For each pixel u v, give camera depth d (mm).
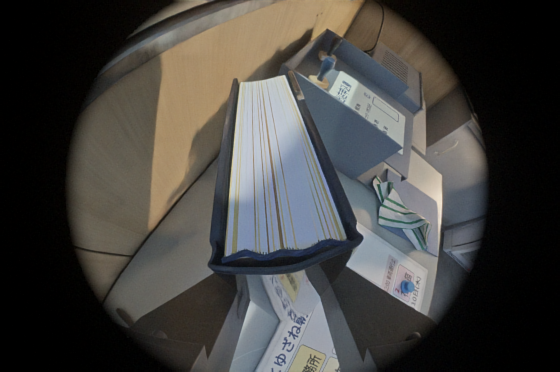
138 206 213
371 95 440
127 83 110
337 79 420
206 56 167
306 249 52
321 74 355
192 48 144
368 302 74
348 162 411
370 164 384
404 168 375
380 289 83
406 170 375
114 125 120
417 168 555
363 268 365
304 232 58
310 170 76
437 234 472
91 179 125
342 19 667
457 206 1222
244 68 253
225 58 197
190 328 59
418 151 637
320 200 65
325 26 506
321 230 58
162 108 158
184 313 67
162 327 58
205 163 342
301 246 55
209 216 322
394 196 435
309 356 276
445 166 1032
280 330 281
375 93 455
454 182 1072
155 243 281
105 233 175
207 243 305
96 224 155
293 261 60
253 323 280
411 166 548
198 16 113
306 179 73
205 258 296
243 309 95
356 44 1109
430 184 549
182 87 166
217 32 157
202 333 57
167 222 298
